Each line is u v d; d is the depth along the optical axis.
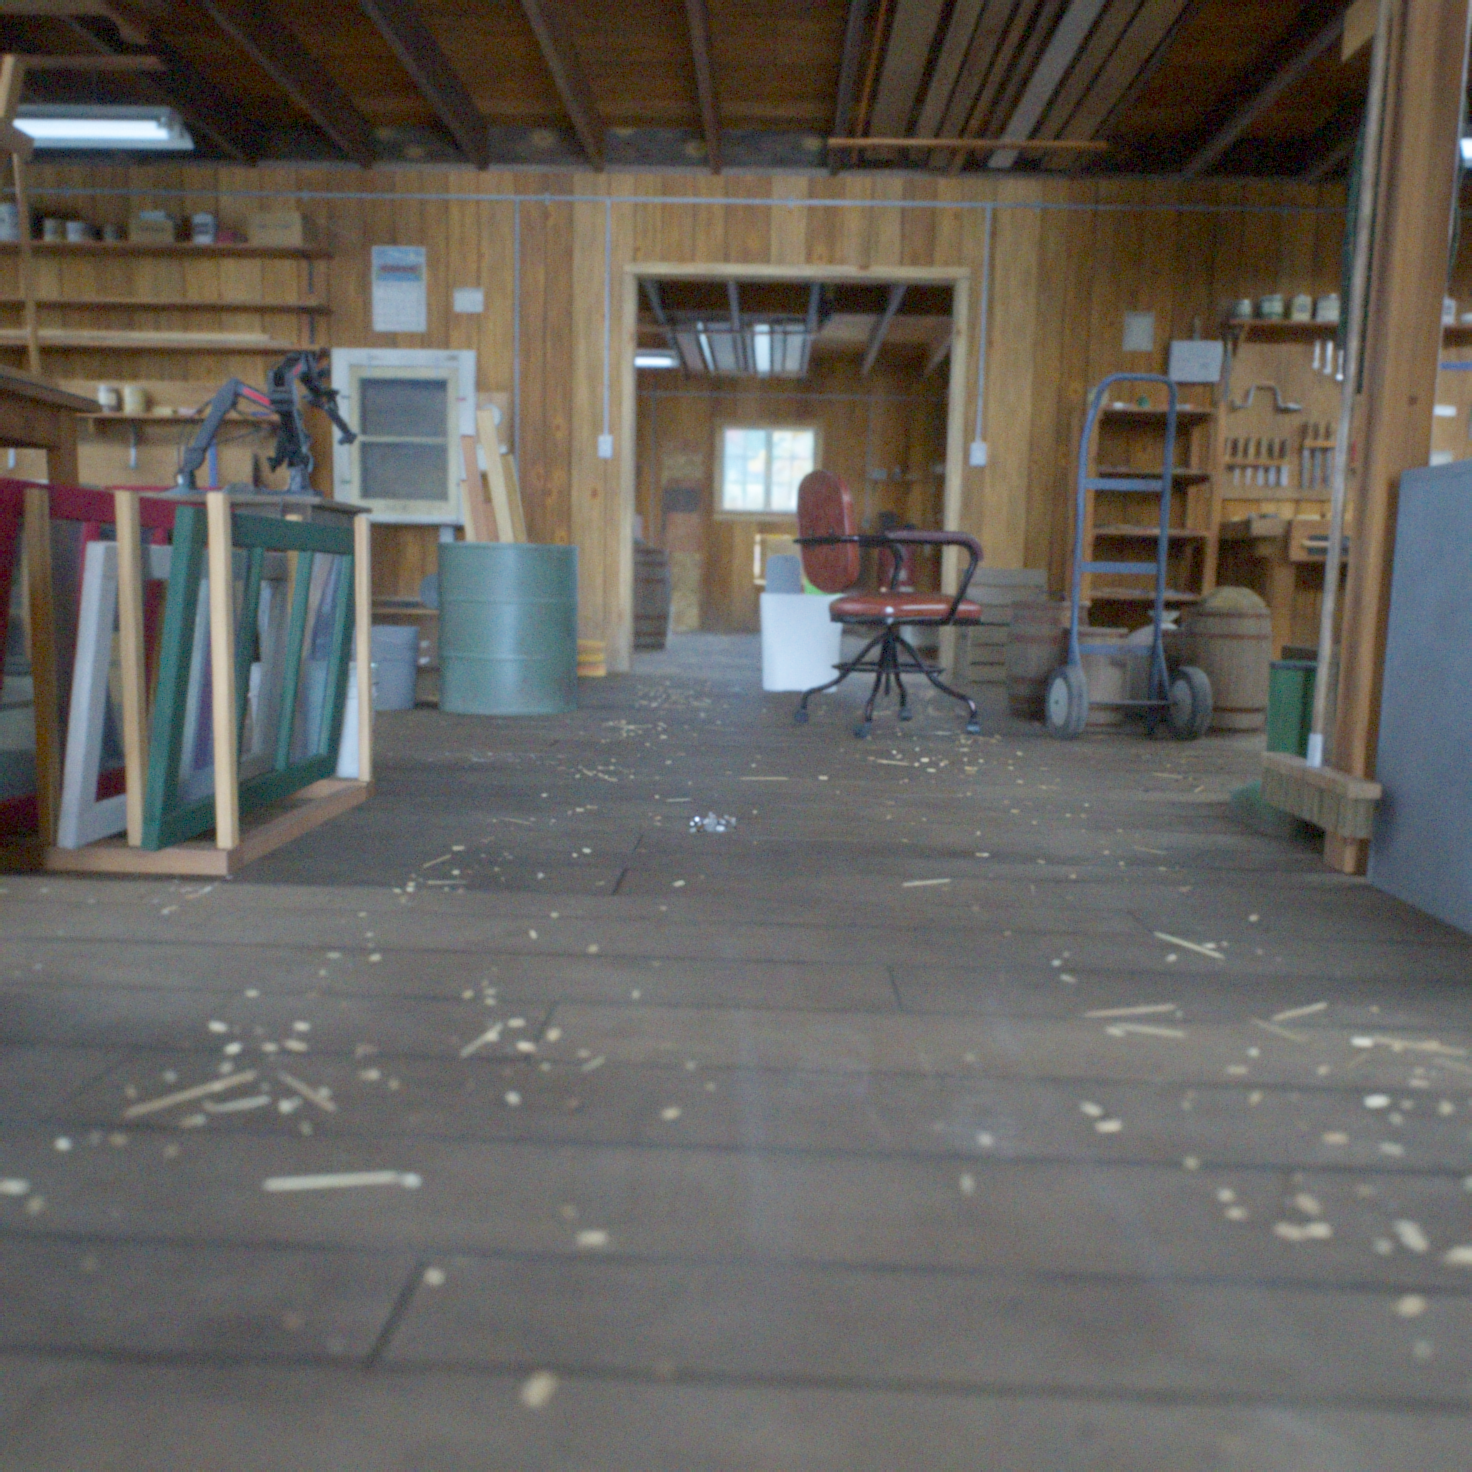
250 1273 0.913
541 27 4.920
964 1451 0.741
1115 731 4.522
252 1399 0.773
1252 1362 0.835
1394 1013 1.540
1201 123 6.340
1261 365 6.673
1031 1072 1.327
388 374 6.445
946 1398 0.789
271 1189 1.038
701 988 1.577
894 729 4.470
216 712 2.090
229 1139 1.128
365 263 6.763
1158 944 1.819
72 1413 0.756
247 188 6.733
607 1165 1.094
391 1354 0.823
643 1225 0.994
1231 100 5.924
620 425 6.827
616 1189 1.052
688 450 13.570
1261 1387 0.809
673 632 12.329
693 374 13.068
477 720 4.449
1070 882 2.195
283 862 2.205
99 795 2.467
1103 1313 0.888
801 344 11.296
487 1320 0.863
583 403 6.819
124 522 2.056
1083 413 6.747
